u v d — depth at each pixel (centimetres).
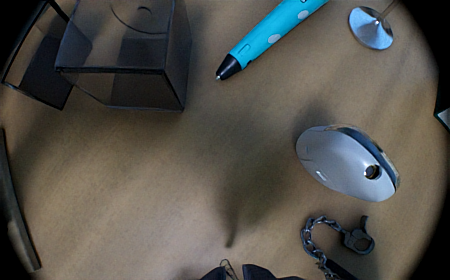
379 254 17.5
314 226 17.9
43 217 17.7
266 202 18.2
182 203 18.1
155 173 18.5
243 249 17.6
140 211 18.0
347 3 21.6
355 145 9.5
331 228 17.9
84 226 17.7
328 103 19.7
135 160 18.6
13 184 18.1
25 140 18.8
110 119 19.2
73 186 18.2
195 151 18.8
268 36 18.1
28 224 17.5
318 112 19.5
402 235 17.8
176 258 17.4
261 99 19.6
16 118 19.1
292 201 18.2
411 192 18.4
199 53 20.3
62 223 17.7
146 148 18.8
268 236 17.8
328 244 17.7
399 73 20.4
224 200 18.2
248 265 12.9
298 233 17.8
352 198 18.3
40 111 19.3
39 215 17.7
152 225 17.8
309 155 13.9
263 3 21.3
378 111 19.6
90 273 17.0
